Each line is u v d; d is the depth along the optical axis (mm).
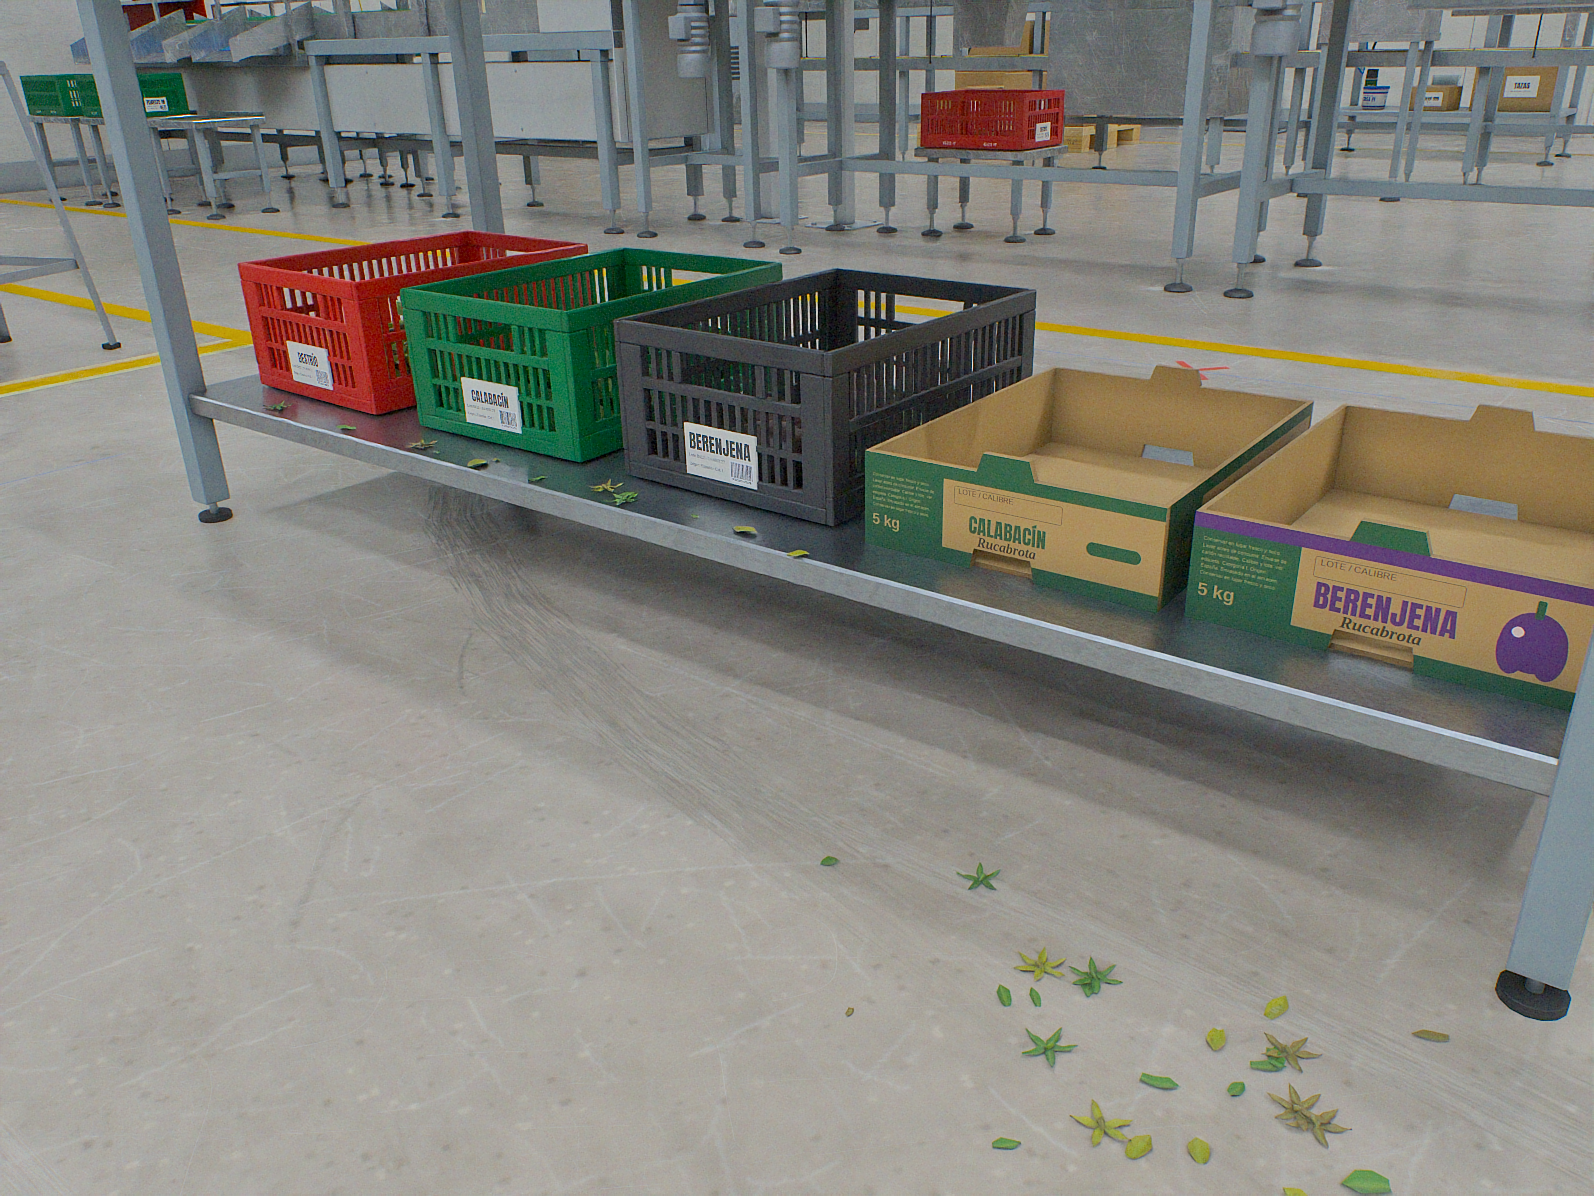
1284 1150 805
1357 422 1309
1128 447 1465
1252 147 3236
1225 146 7854
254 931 1028
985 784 1207
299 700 1393
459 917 1039
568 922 1030
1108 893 1050
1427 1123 823
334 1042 911
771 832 1141
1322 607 994
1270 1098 845
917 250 4261
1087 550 1096
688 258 1791
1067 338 2975
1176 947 986
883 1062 882
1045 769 1230
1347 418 1314
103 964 995
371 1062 892
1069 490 1087
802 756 1262
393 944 1010
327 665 1471
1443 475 1276
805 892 1060
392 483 2085
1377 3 4978
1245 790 1188
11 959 1003
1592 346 2790
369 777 1242
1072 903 1039
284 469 2168
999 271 3845
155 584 1708
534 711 1359
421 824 1165
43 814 1194
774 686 1400
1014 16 4202
